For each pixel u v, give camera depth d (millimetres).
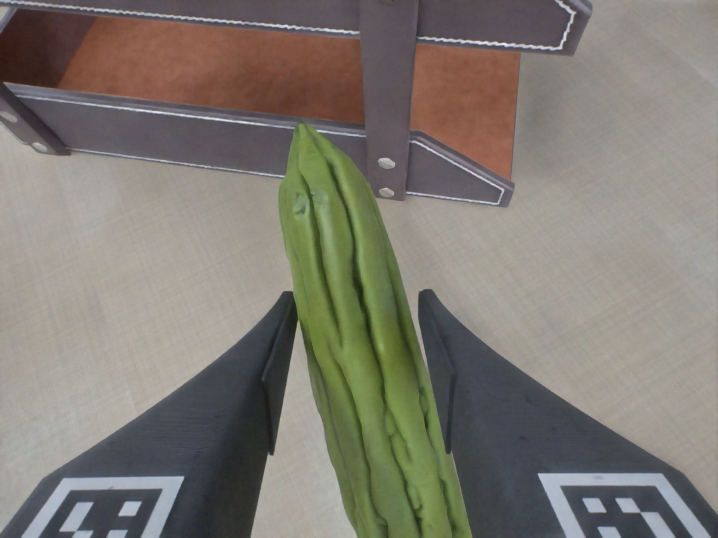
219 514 73
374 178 281
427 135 257
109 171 332
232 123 273
